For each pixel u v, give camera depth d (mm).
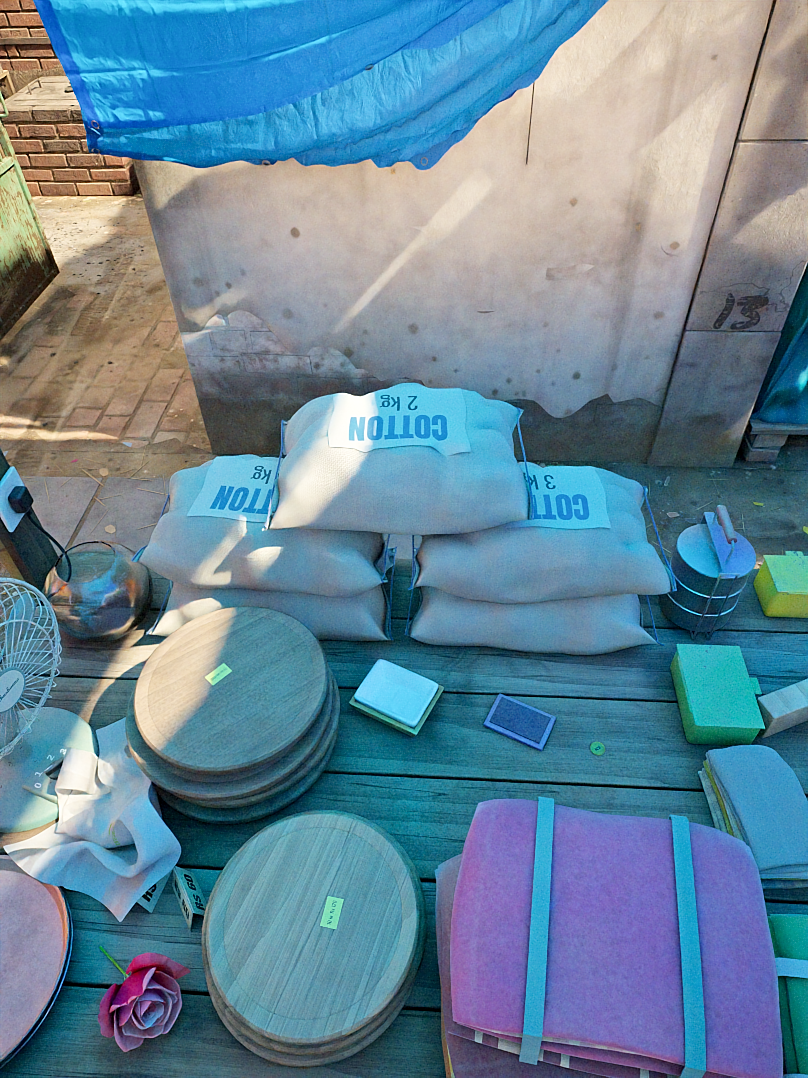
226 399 2623
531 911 766
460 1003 731
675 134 1918
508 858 812
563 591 1122
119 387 3150
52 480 2720
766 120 1868
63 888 1016
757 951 737
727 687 1145
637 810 1072
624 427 2598
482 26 1697
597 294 2247
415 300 2301
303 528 1112
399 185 2056
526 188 2039
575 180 2015
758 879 789
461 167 2010
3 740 1002
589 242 2135
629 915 760
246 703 1023
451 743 1156
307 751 1017
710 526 1232
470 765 1129
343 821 944
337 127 1867
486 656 1271
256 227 2167
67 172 4617
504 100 1833
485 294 2272
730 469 2667
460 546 1094
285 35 1649
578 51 1801
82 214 4507
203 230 2184
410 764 1132
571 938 749
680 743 1145
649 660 1256
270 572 1125
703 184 2001
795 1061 775
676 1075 712
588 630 1196
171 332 3474
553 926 758
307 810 1085
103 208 4567
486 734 1165
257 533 1093
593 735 1159
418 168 1974
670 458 2657
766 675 1229
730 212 2035
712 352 2343
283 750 979
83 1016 907
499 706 1188
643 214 2068
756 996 710
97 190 4685
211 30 1647
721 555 1185
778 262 2125
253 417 2671
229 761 961
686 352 2349
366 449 996
